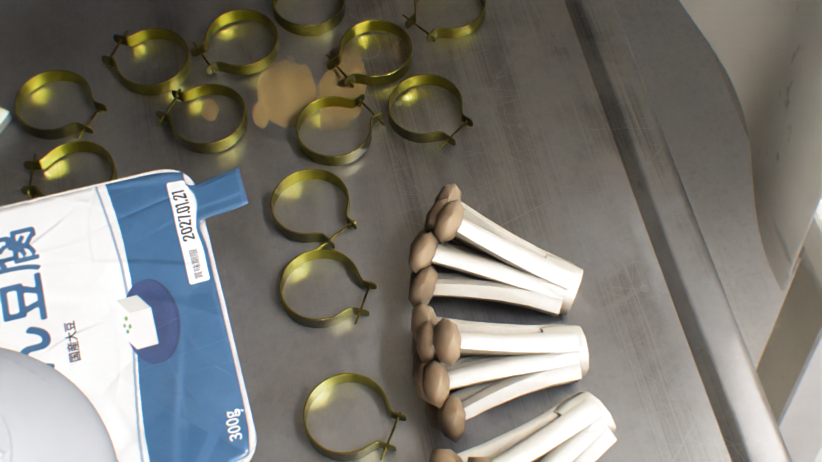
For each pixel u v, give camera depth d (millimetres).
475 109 632
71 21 663
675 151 1374
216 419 498
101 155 621
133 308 524
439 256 559
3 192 610
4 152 622
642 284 581
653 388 555
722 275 1296
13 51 653
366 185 610
